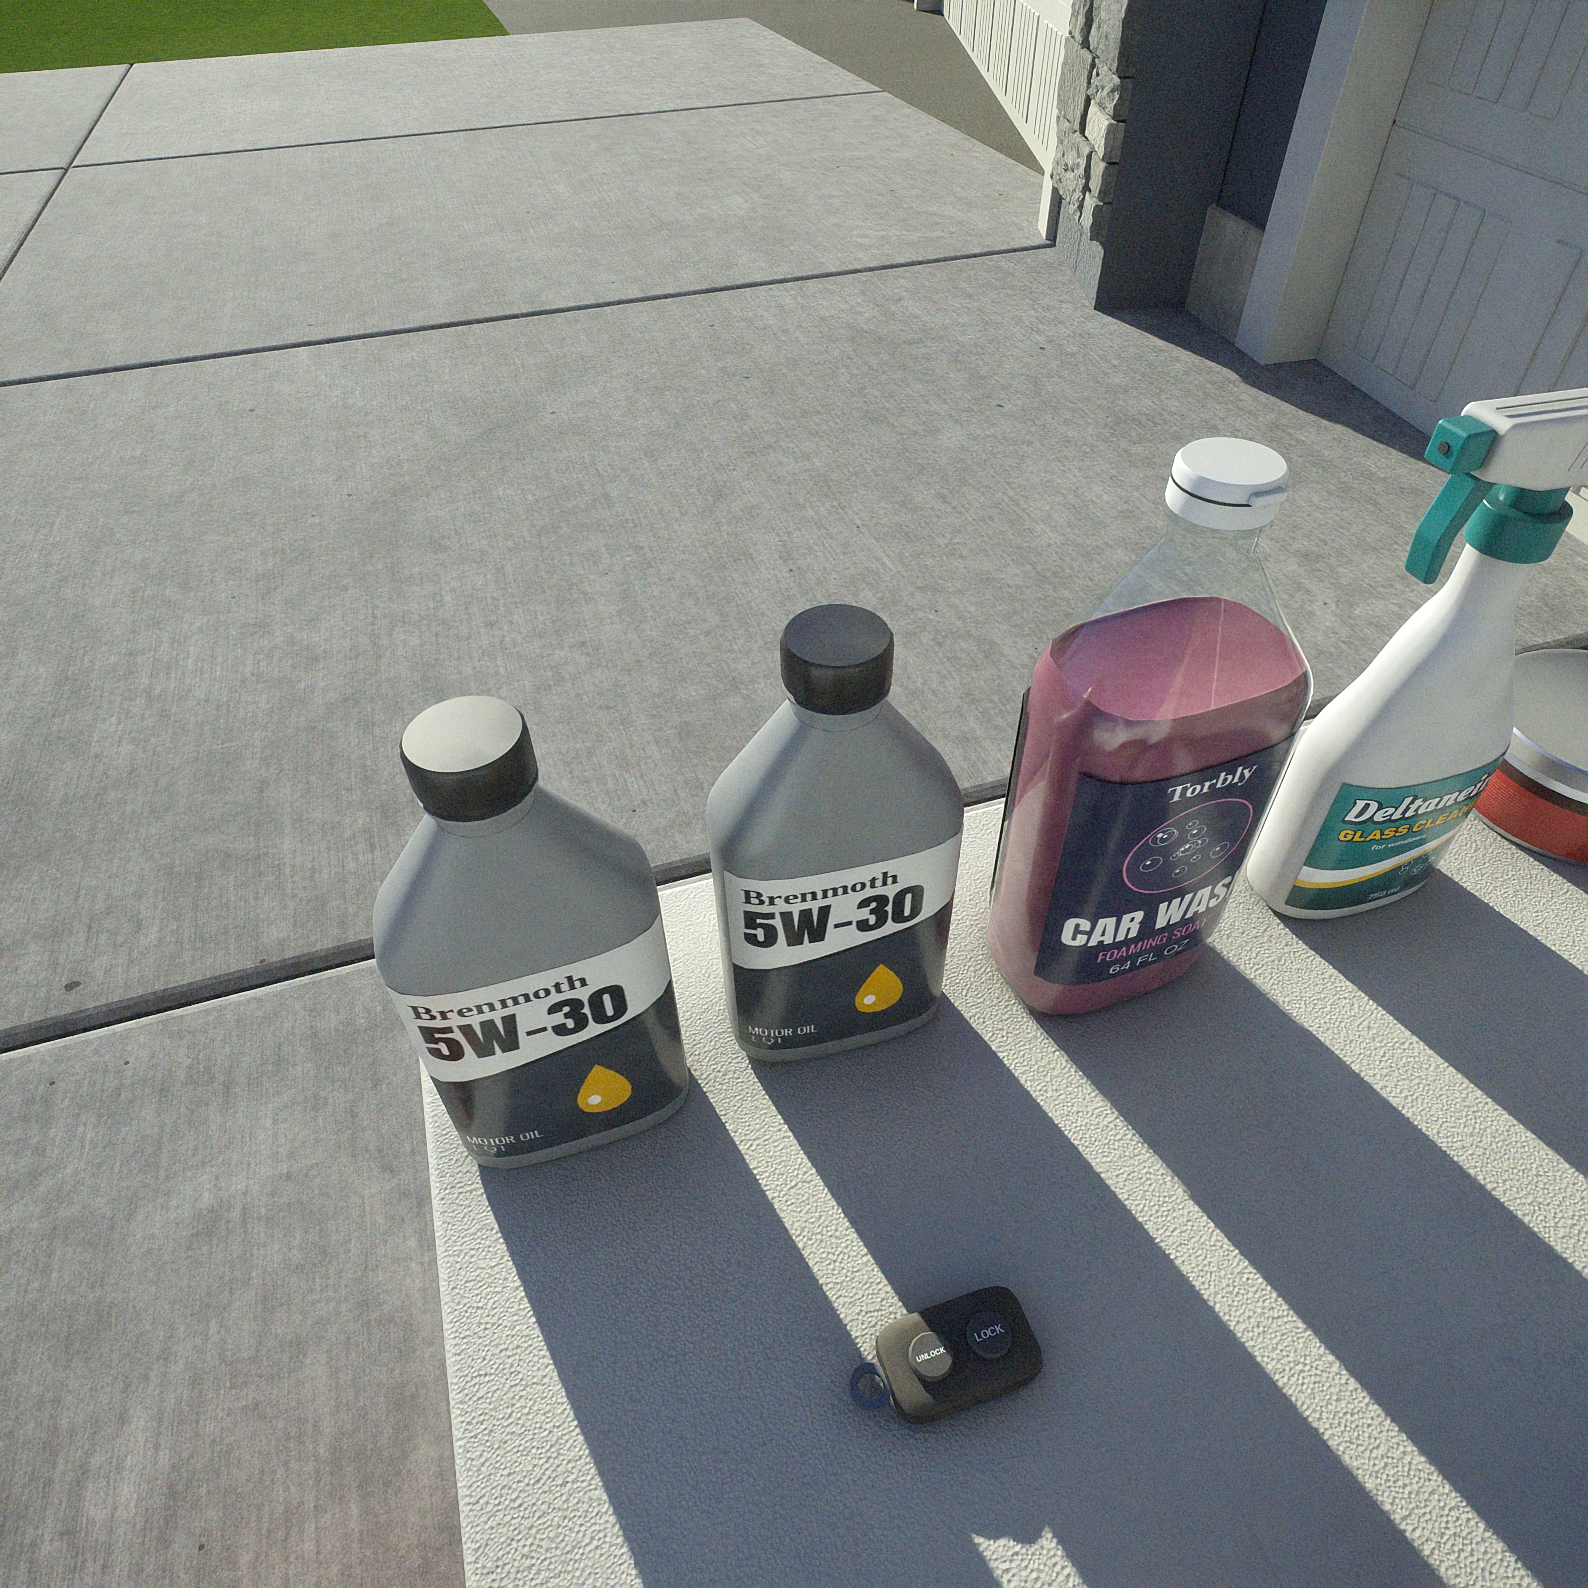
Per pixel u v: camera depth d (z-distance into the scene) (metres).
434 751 0.327
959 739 1.792
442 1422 1.060
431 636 2.032
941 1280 0.430
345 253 3.687
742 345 3.038
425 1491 1.018
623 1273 0.434
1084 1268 0.433
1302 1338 0.412
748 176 4.304
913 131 4.792
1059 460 2.504
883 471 2.479
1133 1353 0.409
